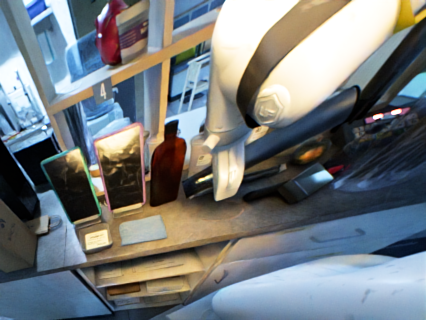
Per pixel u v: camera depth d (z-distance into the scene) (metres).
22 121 1.861
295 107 0.147
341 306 0.096
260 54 0.137
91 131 1.099
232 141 0.237
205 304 0.464
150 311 1.267
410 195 0.323
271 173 0.449
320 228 0.418
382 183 0.352
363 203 0.343
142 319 1.254
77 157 0.445
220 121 0.210
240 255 0.527
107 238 0.519
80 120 0.710
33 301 0.880
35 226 0.677
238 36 0.140
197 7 2.574
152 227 0.485
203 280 0.733
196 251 0.717
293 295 0.121
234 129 0.218
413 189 0.327
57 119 0.479
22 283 0.651
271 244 0.476
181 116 0.901
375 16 0.109
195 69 1.921
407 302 0.076
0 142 0.608
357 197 0.353
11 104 1.766
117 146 0.422
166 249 0.454
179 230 0.456
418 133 0.287
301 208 0.379
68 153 0.439
